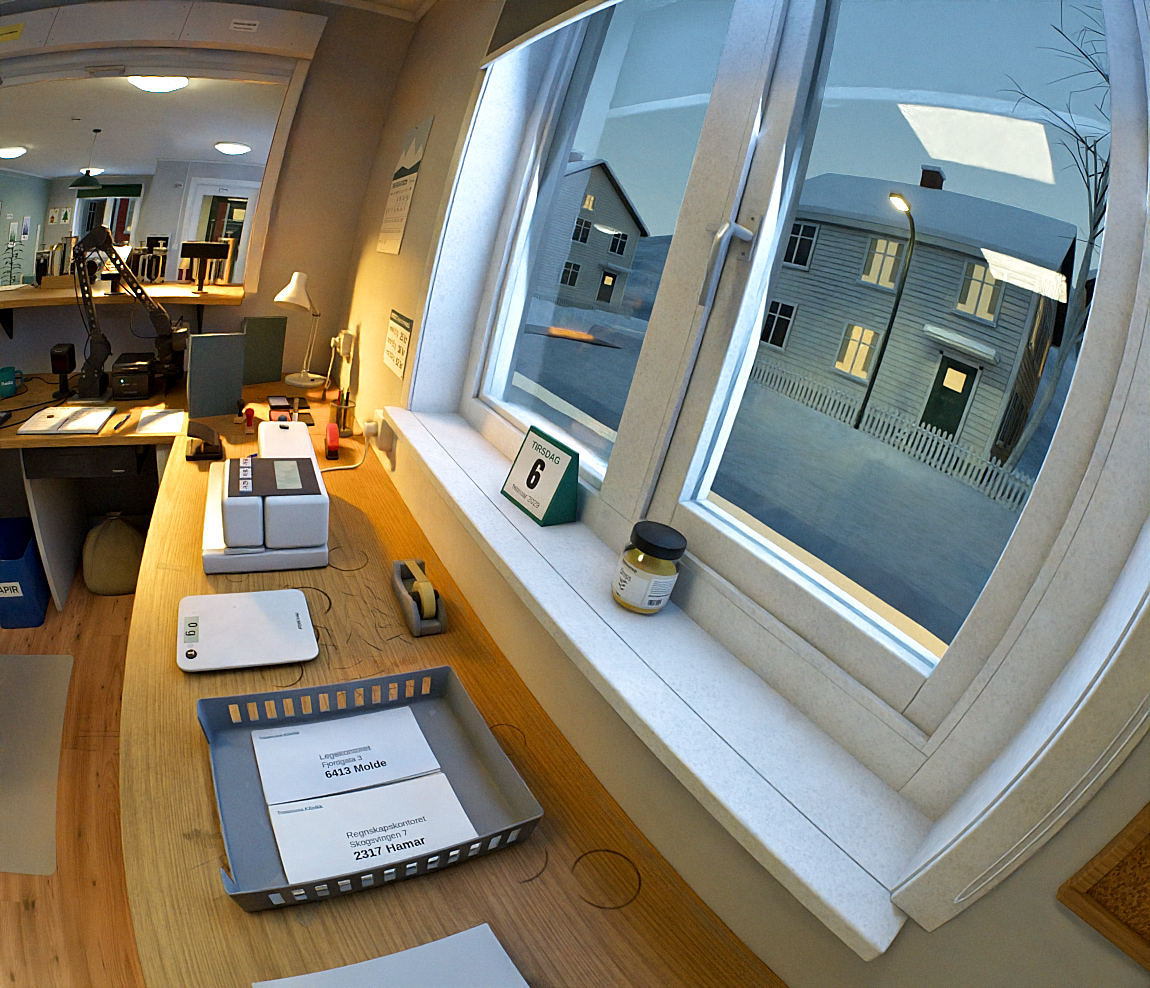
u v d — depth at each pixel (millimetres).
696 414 648
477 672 744
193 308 1566
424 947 316
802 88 471
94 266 1296
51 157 3075
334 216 1736
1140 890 103
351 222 1788
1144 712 150
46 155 2912
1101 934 110
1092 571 266
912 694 412
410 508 1151
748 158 535
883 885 291
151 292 1313
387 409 1109
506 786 538
